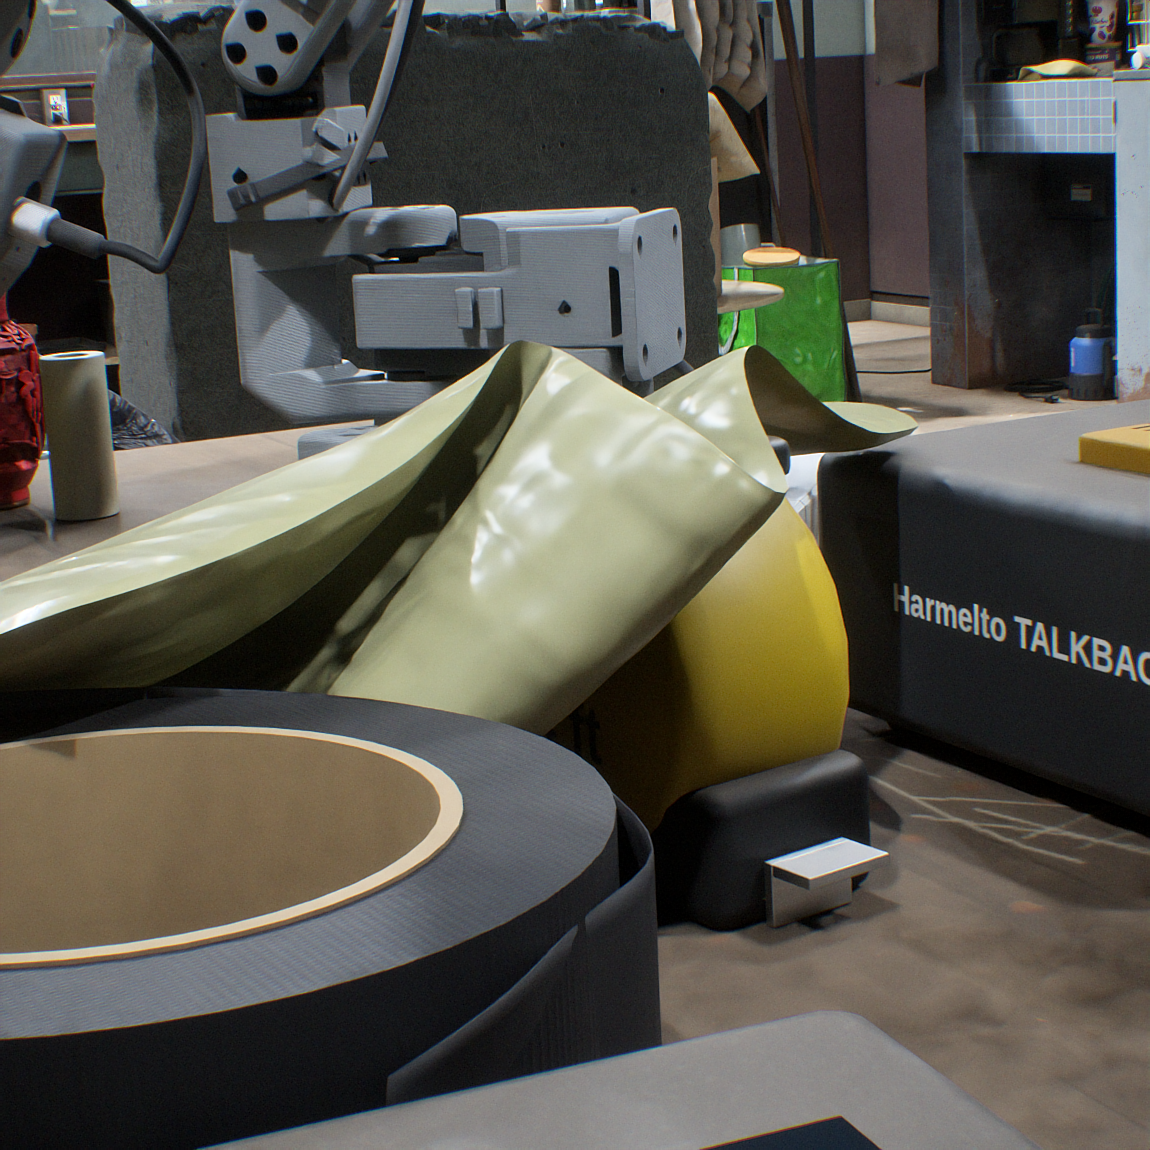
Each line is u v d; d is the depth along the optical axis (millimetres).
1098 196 6521
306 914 224
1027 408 6372
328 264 636
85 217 7352
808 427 389
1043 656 386
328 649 362
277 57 596
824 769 352
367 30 642
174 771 293
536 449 336
